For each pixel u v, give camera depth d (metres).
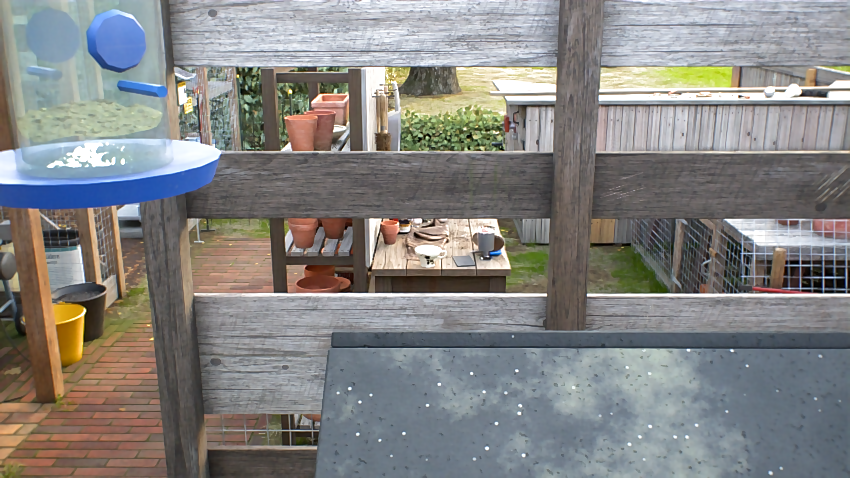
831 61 1.528
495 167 1.592
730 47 1.522
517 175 1.596
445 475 0.440
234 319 1.689
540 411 0.467
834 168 1.585
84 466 3.150
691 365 0.488
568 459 0.446
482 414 0.466
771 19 1.507
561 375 0.484
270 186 1.608
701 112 5.654
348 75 2.759
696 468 0.441
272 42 1.529
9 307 4.631
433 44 1.527
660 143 5.710
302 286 3.187
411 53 1.532
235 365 1.717
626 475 0.439
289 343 1.702
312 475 1.791
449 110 12.507
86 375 3.913
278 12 1.514
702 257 4.405
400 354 0.495
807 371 0.484
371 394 0.475
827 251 3.534
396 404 0.471
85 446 3.289
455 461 0.445
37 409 3.594
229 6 1.512
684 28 1.513
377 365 0.490
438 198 1.611
